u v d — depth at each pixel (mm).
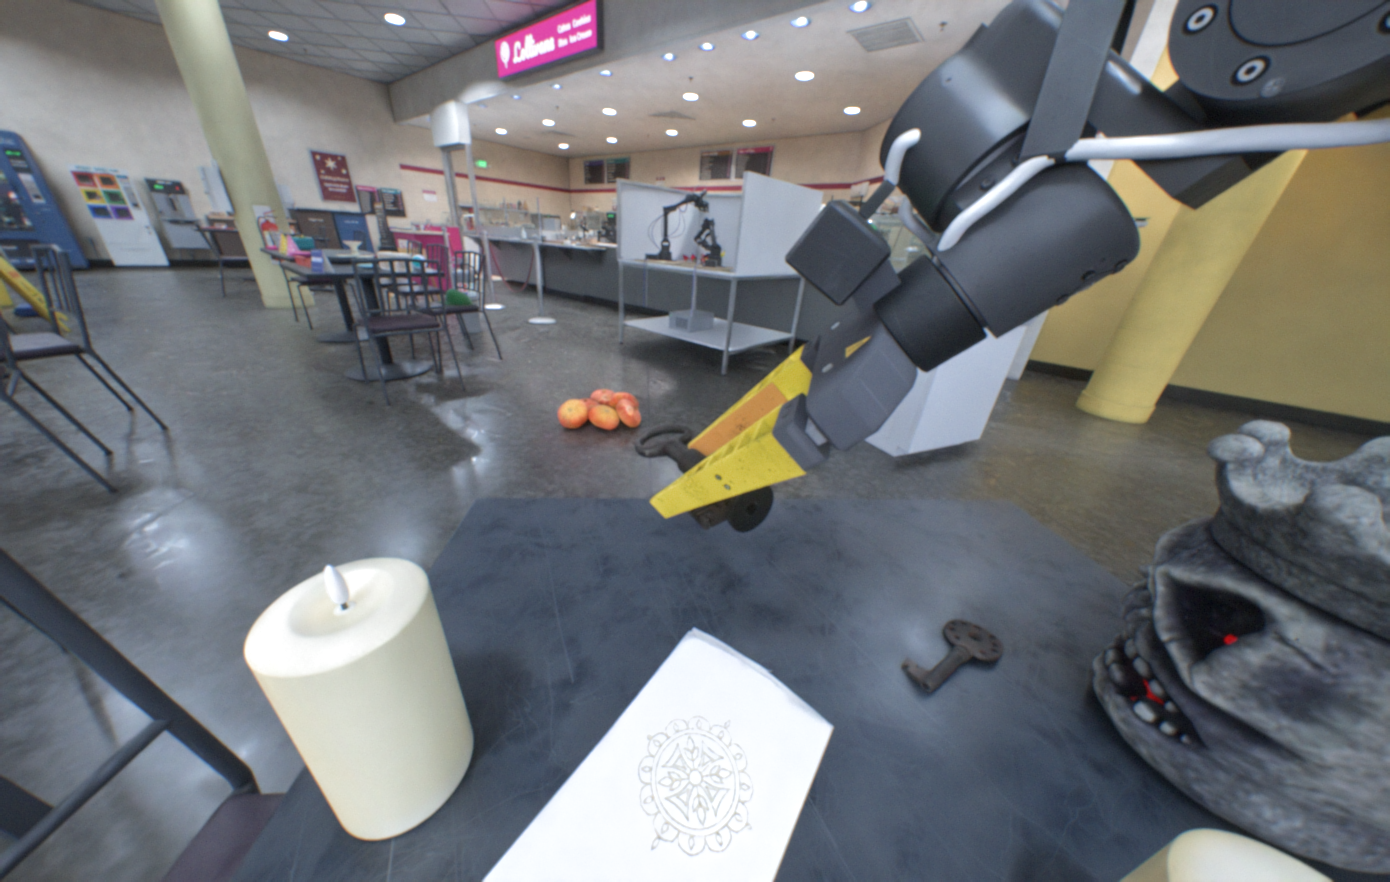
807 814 257
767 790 263
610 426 2411
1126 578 1556
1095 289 3912
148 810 794
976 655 357
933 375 2085
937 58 4615
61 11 6124
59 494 1618
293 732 192
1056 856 246
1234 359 3510
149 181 7091
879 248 148
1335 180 2981
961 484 2122
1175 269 2774
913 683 340
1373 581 194
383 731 202
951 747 297
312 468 1890
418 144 9773
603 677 328
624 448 2252
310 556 1406
